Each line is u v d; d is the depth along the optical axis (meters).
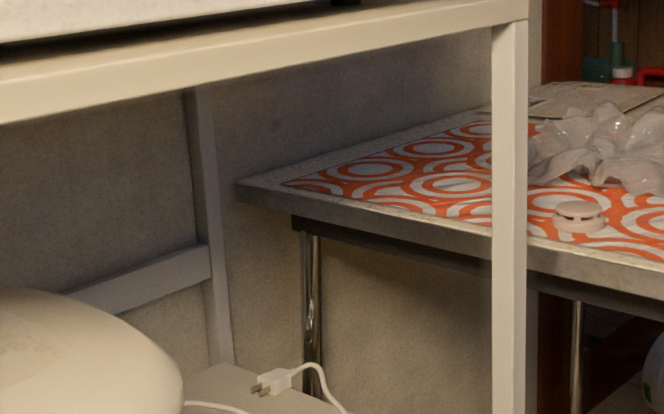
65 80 0.455
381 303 1.364
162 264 1.029
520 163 0.773
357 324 1.331
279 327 1.214
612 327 2.318
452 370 1.531
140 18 0.509
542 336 1.720
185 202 1.067
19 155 0.907
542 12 1.556
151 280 1.021
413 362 1.446
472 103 1.452
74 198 0.960
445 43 1.377
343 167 1.130
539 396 1.754
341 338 1.309
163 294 1.036
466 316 1.536
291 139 1.175
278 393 1.016
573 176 1.041
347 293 1.303
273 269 1.189
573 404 1.732
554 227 0.872
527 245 0.839
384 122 1.303
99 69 0.467
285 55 0.559
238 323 1.159
